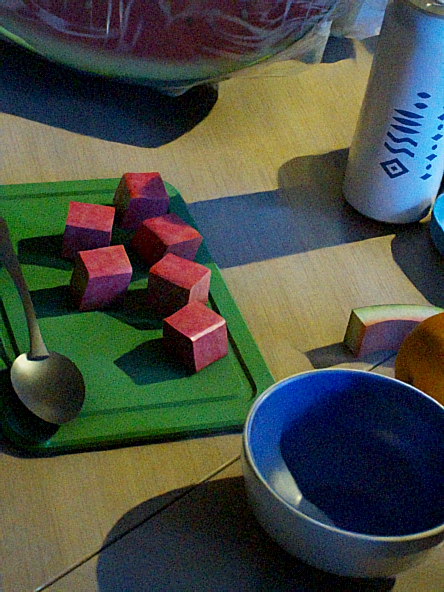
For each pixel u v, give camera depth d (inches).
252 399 35.11
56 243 38.45
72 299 36.83
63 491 32.29
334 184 43.24
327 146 44.76
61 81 45.10
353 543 29.50
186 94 45.71
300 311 38.47
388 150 40.51
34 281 37.12
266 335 37.50
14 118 43.14
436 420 32.91
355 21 48.37
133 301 37.16
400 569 30.50
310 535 29.72
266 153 43.91
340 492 33.23
